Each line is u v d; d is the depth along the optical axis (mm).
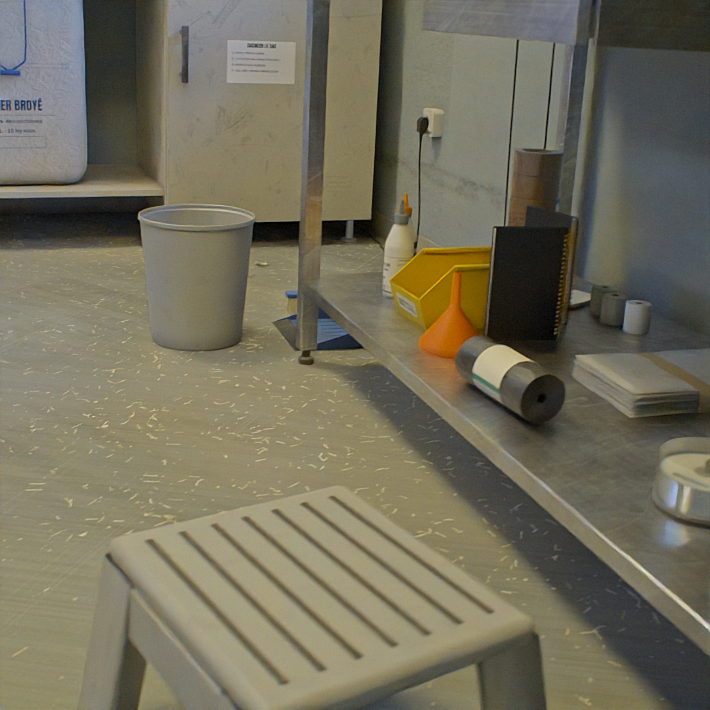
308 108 2228
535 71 2701
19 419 2023
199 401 2162
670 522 1291
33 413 2056
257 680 868
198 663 928
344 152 3526
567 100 2426
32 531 1605
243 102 3362
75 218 3860
